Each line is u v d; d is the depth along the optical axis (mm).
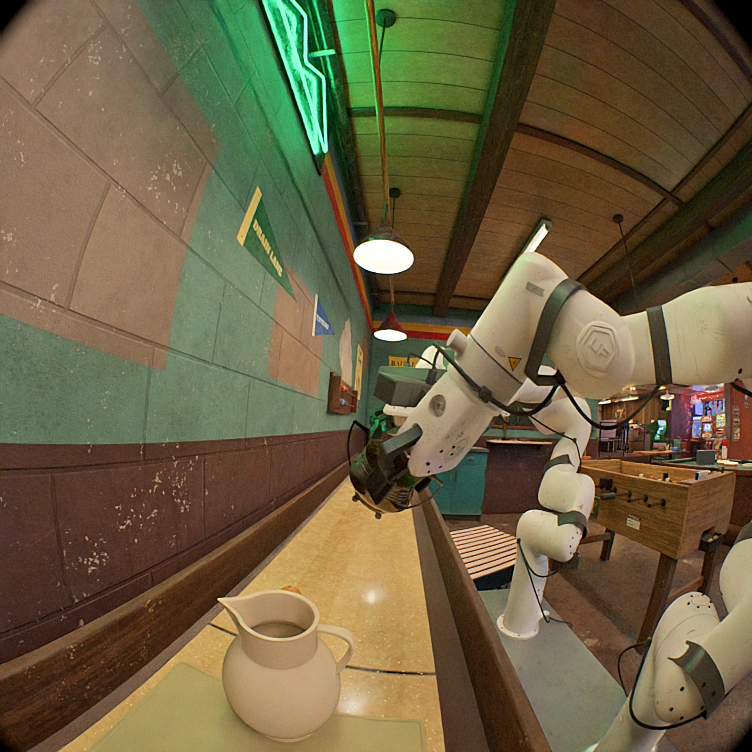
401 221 2364
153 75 233
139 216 340
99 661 164
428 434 279
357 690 286
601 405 13228
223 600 235
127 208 308
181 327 511
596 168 1229
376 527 1012
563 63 669
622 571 1566
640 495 1072
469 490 3479
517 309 232
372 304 4125
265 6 392
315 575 623
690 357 152
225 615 399
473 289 3477
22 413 166
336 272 1837
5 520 113
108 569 288
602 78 623
